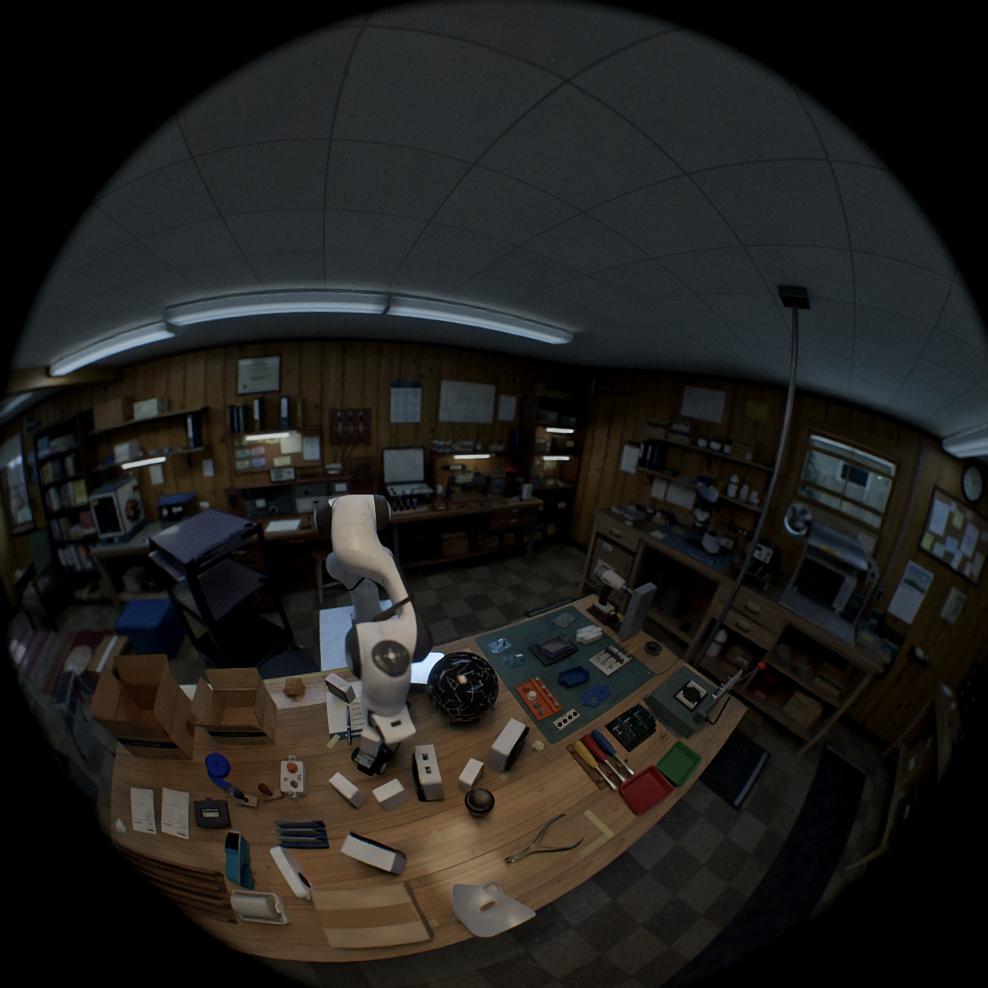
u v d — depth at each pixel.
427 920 0.207
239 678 0.579
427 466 3.103
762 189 0.210
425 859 0.360
